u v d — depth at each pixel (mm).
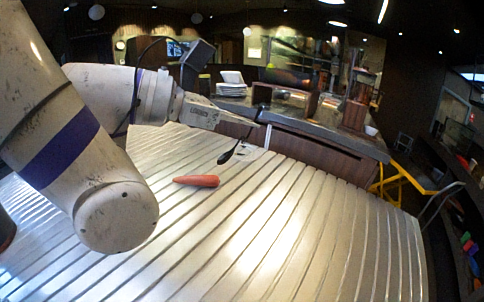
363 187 600
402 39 1566
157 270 365
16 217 470
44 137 100
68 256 375
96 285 326
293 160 724
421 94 1925
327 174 701
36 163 104
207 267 371
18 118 79
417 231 373
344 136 571
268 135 826
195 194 560
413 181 854
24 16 50
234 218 480
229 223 467
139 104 240
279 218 474
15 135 83
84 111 131
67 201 138
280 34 3657
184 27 4315
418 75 1752
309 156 725
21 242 388
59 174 121
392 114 2789
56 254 375
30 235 414
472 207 501
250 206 514
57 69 99
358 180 606
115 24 2950
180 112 280
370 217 452
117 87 217
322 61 3403
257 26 3878
